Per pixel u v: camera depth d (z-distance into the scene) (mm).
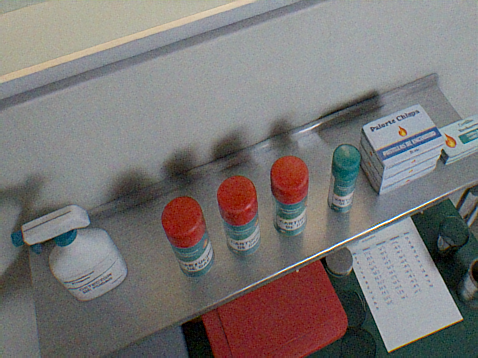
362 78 1131
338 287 1432
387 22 1026
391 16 1017
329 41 989
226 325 1240
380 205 1072
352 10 953
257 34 890
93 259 869
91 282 911
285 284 1297
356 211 1064
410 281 1452
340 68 1069
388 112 1214
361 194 1088
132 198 1055
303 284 1297
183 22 836
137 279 984
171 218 862
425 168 1087
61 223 786
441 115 1208
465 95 1414
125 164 988
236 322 1244
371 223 1049
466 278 1358
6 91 777
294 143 1165
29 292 1168
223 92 961
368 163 1078
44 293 969
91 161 939
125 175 1013
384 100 1212
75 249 842
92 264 874
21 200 933
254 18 887
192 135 1014
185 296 964
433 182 1103
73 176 948
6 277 1086
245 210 872
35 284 980
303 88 1062
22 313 1221
